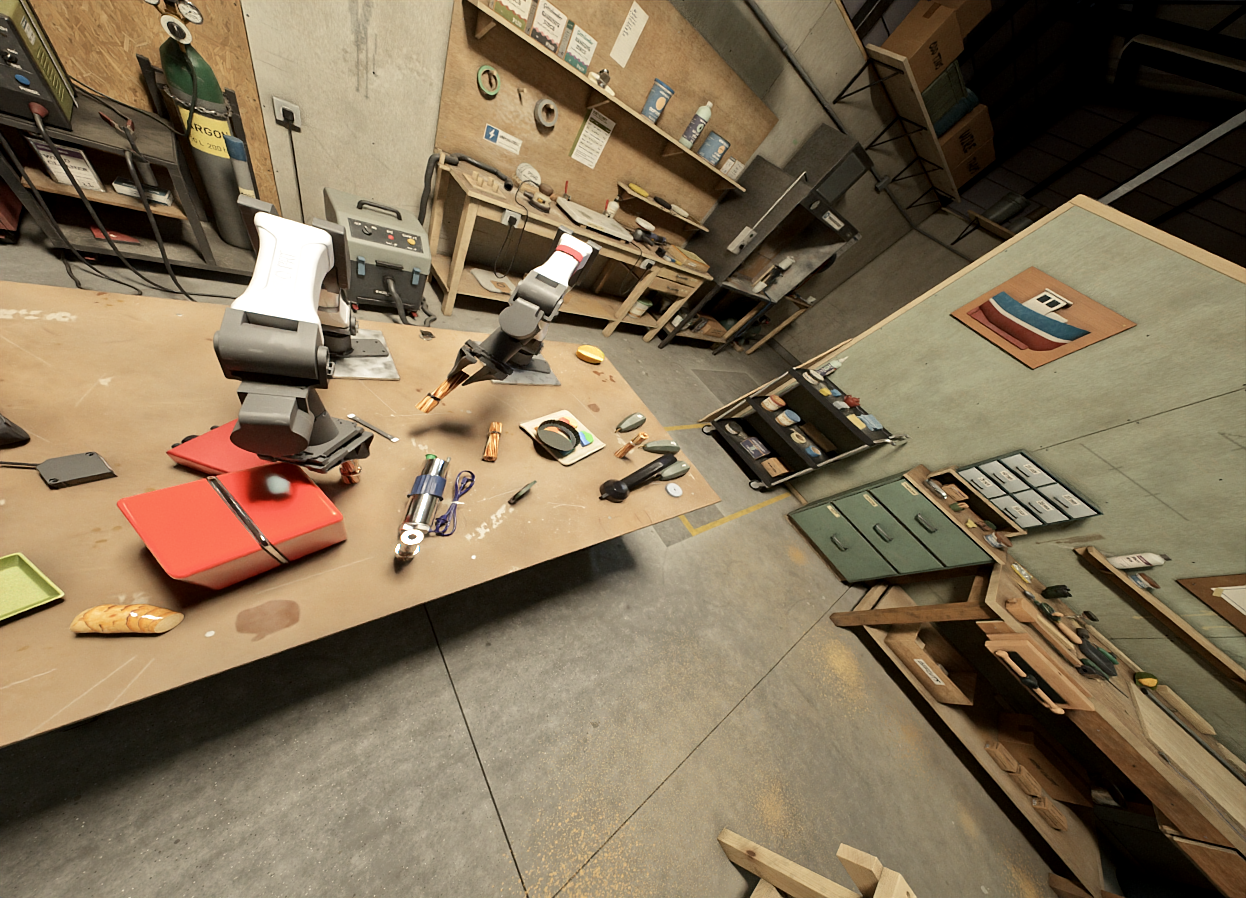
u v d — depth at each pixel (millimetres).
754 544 2205
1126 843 1877
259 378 354
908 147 2951
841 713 1678
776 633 1818
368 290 1844
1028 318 1706
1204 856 1227
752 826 1212
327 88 1508
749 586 1949
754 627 1778
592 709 1223
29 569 393
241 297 332
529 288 582
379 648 1073
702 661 1528
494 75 1637
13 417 479
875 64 2210
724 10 1732
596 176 2240
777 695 1586
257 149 1604
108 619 383
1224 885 1208
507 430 871
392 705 1005
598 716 1217
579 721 1183
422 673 1081
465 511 684
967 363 1959
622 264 2877
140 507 378
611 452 995
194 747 813
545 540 722
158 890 689
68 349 560
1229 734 1581
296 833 800
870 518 2103
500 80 1666
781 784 1345
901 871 1336
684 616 1635
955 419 2040
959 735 1724
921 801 1566
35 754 722
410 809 897
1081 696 1299
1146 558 1598
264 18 1297
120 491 479
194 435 531
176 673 401
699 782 1226
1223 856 1198
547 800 1022
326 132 1632
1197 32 2030
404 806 896
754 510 2446
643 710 1295
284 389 355
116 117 1254
